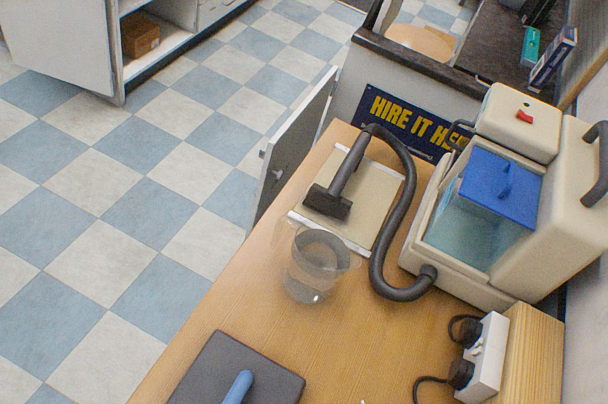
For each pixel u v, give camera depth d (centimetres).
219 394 71.8
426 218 94.8
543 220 77.6
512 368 74.0
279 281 89.9
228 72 272.8
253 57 288.4
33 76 234.5
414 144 171.2
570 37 140.0
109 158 211.2
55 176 198.3
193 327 80.3
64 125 218.0
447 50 209.1
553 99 161.9
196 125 237.8
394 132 171.6
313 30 326.0
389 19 162.9
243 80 271.0
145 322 166.2
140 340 161.8
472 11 407.9
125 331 162.6
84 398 146.3
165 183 209.1
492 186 82.9
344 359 82.6
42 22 200.8
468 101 152.0
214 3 270.9
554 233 75.0
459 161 94.5
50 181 196.1
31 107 220.7
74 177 200.1
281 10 334.3
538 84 150.6
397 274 97.3
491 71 155.3
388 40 153.5
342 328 86.4
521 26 184.9
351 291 92.1
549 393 72.6
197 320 81.2
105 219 190.1
